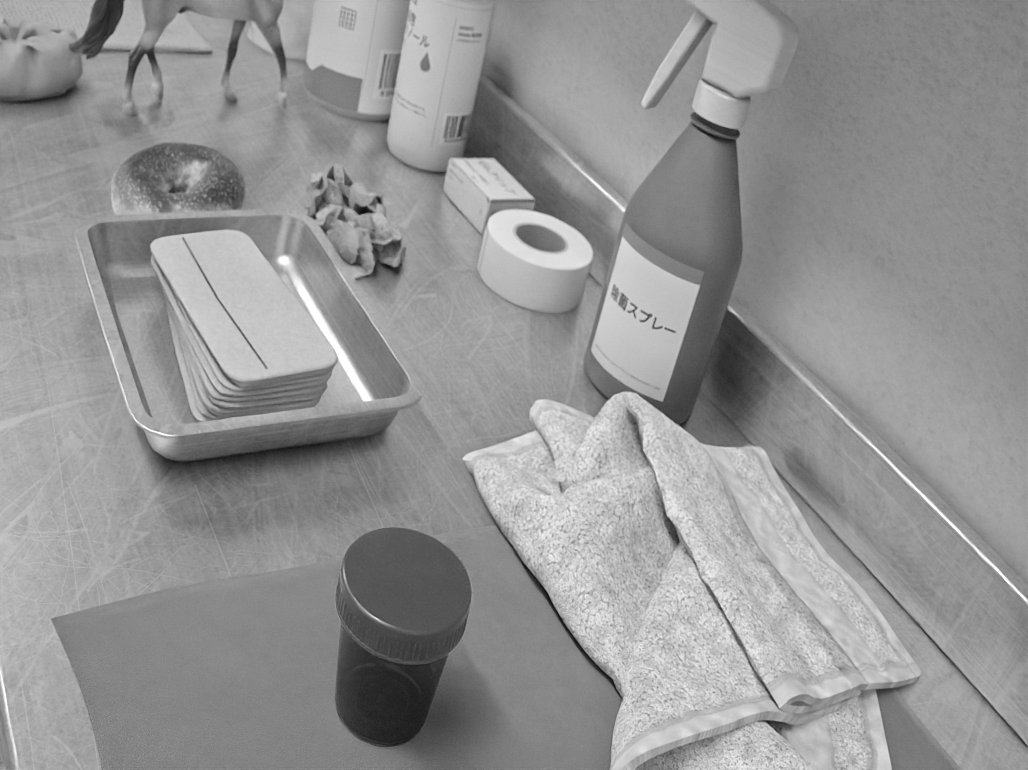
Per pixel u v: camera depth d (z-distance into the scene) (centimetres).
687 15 71.2
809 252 63.4
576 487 51.3
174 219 64.9
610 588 48.6
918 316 56.5
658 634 46.8
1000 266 51.5
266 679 42.1
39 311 58.5
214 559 46.9
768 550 56.0
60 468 48.7
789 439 63.5
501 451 58.3
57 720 37.6
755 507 58.4
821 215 62.3
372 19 89.7
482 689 44.7
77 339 57.4
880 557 57.6
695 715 42.5
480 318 70.8
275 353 55.1
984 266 52.3
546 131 85.6
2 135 75.3
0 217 65.7
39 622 41.1
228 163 73.3
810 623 50.8
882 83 57.2
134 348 58.0
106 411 53.1
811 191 62.8
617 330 64.6
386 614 37.4
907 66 55.6
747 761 41.7
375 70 92.2
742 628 47.4
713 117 58.4
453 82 84.7
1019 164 49.9
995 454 52.5
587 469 54.9
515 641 47.5
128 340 58.4
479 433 60.1
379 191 83.1
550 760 42.4
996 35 50.3
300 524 50.3
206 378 53.9
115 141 79.0
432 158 87.7
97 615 42.1
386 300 69.6
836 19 59.7
